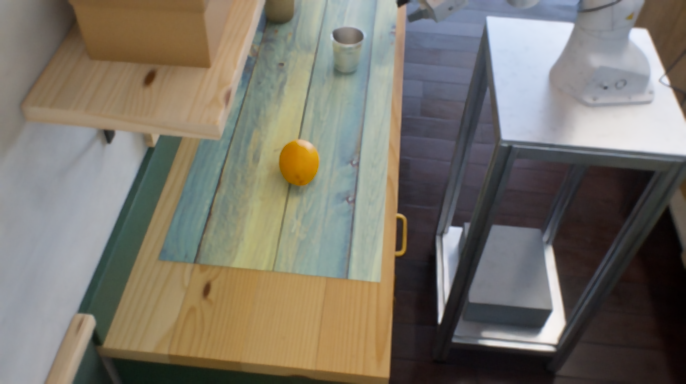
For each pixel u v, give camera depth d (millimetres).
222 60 762
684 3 2320
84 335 862
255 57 1456
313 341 981
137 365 995
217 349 965
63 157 808
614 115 1321
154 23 708
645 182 2528
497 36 1496
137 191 1046
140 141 1079
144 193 1074
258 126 1301
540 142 1258
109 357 1033
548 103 1338
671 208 2302
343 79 1416
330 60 1460
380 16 1591
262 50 1475
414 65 2978
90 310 897
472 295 1841
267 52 1471
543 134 1272
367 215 1154
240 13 831
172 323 992
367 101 1368
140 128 701
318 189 1192
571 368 1972
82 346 856
